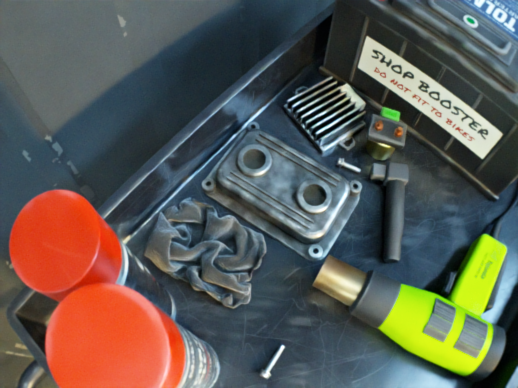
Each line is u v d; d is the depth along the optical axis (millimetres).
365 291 417
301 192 480
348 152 547
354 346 450
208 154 539
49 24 423
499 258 447
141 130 718
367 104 576
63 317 186
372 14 445
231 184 492
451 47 405
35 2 385
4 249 640
